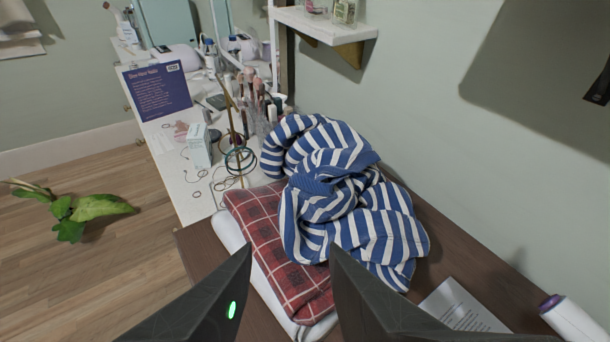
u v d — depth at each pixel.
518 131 0.435
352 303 0.088
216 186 0.755
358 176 0.406
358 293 0.083
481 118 0.474
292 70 0.925
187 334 0.064
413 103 0.577
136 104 0.936
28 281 1.285
